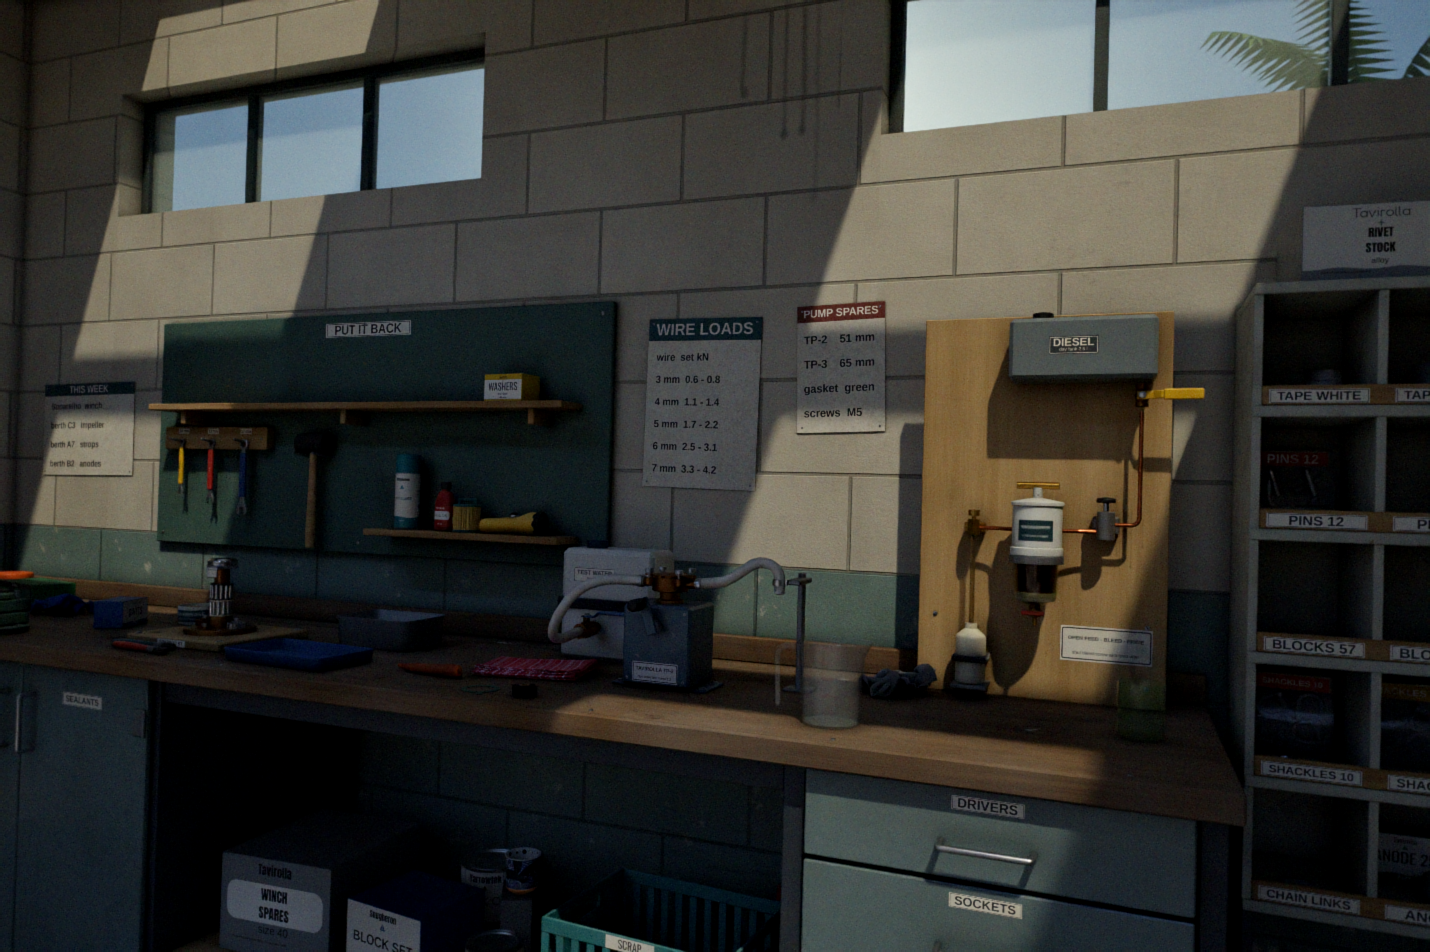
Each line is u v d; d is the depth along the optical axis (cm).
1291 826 197.0
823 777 165.0
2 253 335.5
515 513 256.6
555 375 260.4
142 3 323.4
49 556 333.9
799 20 240.0
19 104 339.6
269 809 254.2
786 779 169.4
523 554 262.8
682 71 251.2
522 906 227.4
